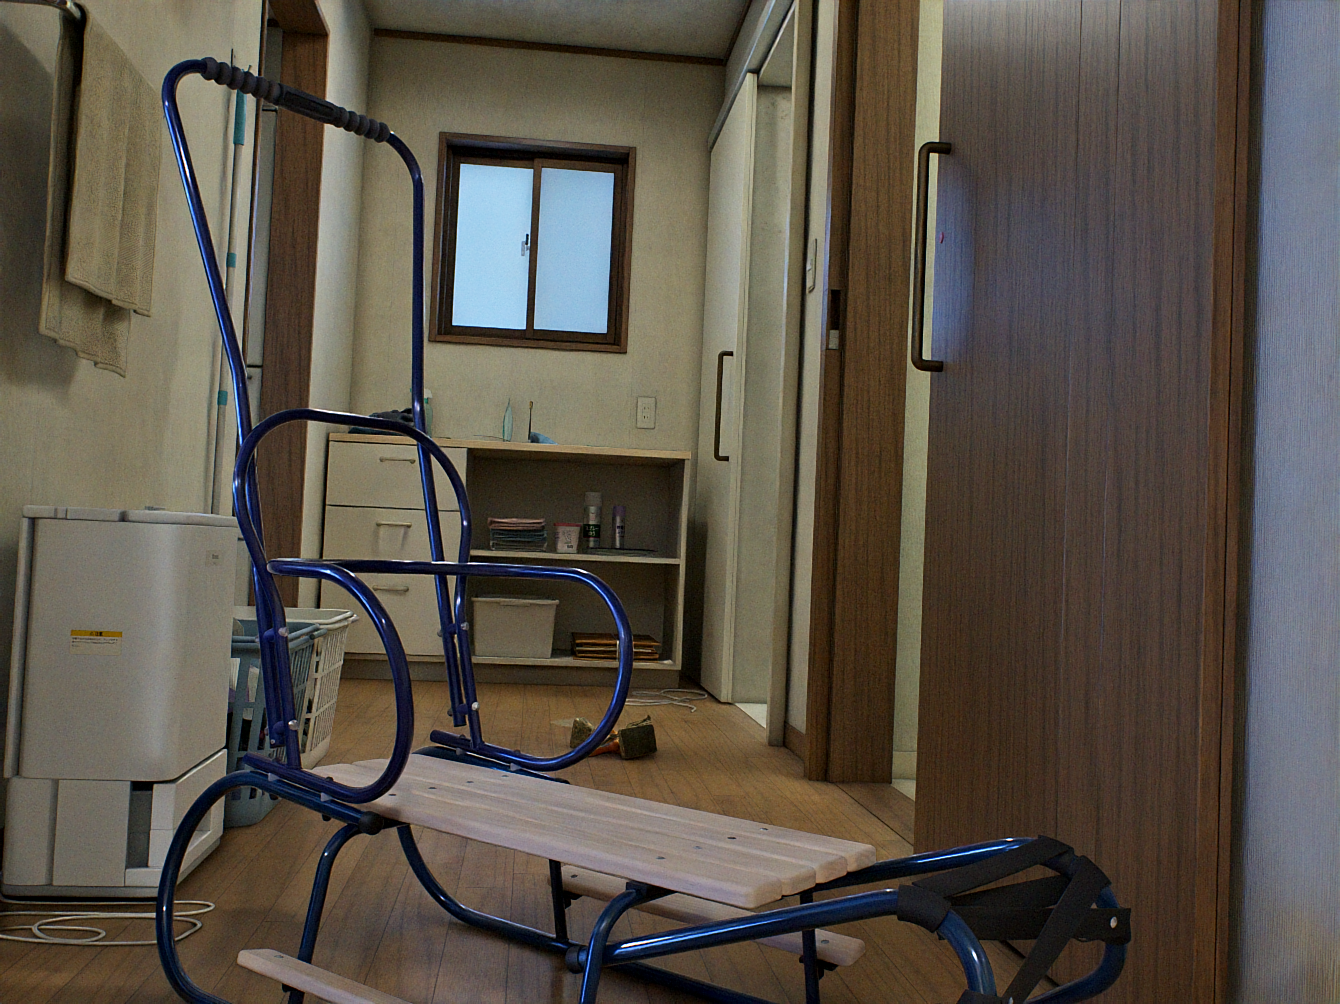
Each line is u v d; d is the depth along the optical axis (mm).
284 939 1460
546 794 1284
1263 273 1142
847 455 2658
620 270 4830
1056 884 1006
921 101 2778
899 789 2589
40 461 1762
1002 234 1677
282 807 2162
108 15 1943
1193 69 1196
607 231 4840
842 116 2707
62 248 1622
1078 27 1465
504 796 1269
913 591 2735
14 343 1656
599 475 4699
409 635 4132
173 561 1579
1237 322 1146
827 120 2991
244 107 2695
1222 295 1145
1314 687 1039
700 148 4810
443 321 4782
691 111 4811
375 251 4657
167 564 1577
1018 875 1519
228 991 1288
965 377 1795
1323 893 1015
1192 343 1173
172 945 1291
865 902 872
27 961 1350
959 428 1810
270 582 1295
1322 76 1069
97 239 1664
